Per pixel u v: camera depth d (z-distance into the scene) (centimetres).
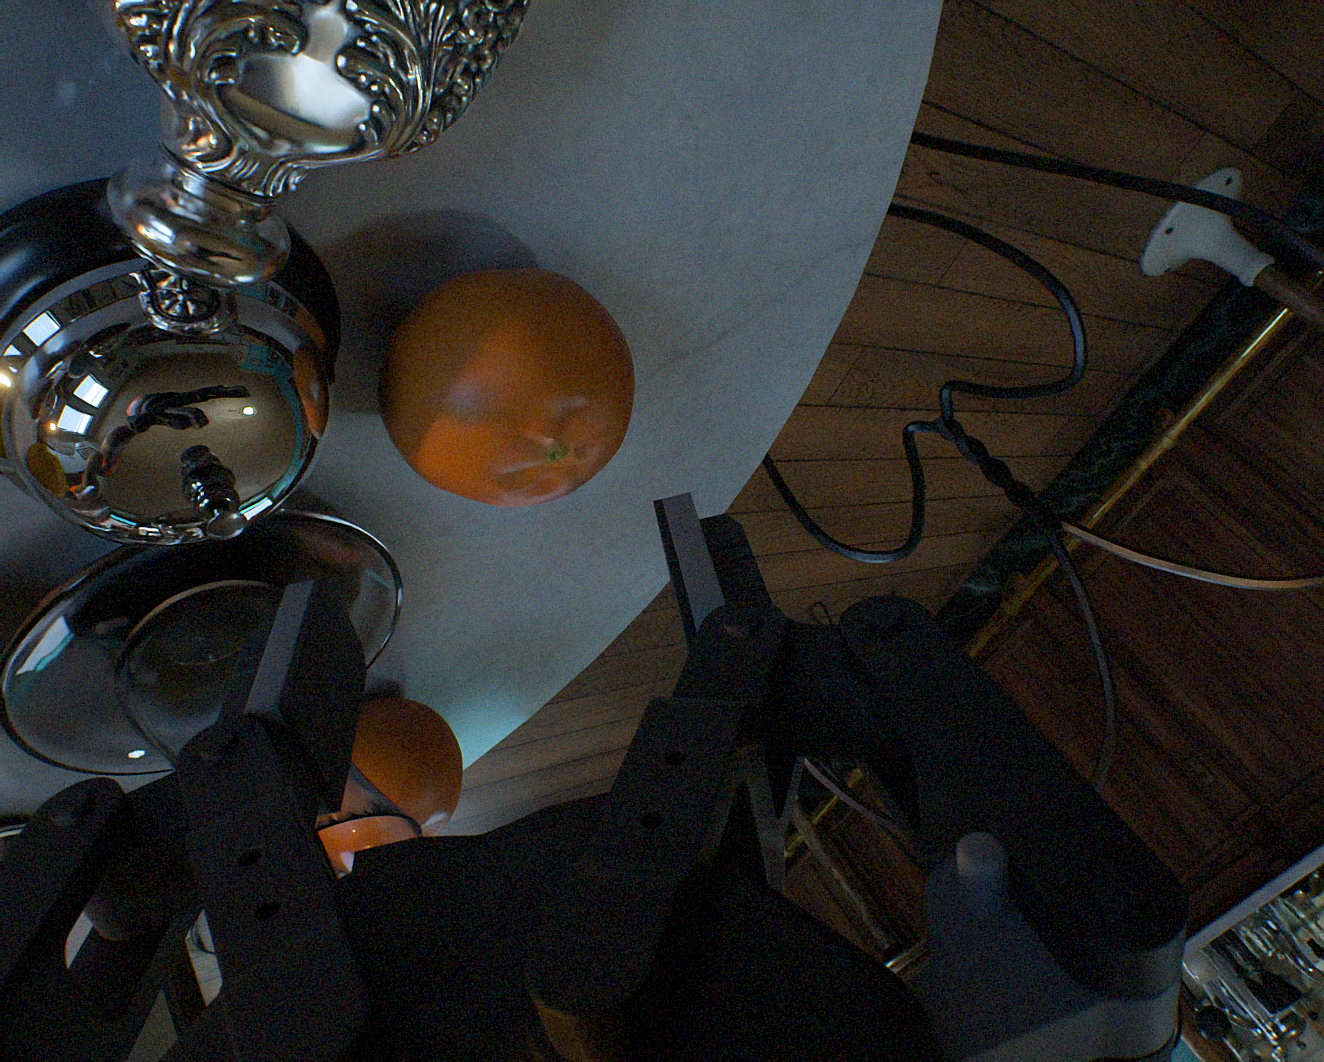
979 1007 9.8
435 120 18.9
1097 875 9.7
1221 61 179.1
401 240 24.7
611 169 26.6
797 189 30.9
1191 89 180.3
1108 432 272.2
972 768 11.3
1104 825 10.4
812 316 35.9
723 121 27.4
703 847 10.6
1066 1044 9.8
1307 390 239.1
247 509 22.1
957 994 10.0
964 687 12.4
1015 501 72.7
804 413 188.6
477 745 45.6
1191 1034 517.3
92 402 19.1
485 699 43.0
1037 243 189.7
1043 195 179.2
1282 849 243.7
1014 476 266.5
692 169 28.1
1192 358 256.1
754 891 10.7
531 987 9.2
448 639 38.2
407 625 36.2
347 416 27.8
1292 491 243.4
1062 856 10.2
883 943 279.4
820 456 203.4
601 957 9.3
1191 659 260.8
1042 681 290.2
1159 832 268.8
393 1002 10.2
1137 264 217.5
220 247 18.3
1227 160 205.9
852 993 9.5
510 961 10.5
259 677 15.6
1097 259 206.4
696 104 26.5
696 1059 9.2
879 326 181.1
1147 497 266.3
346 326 25.6
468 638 38.9
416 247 25.1
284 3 16.2
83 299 19.2
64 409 19.1
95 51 18.4
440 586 35.6
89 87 18.8
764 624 14.2
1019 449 255.3
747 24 25.6
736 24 25.4
